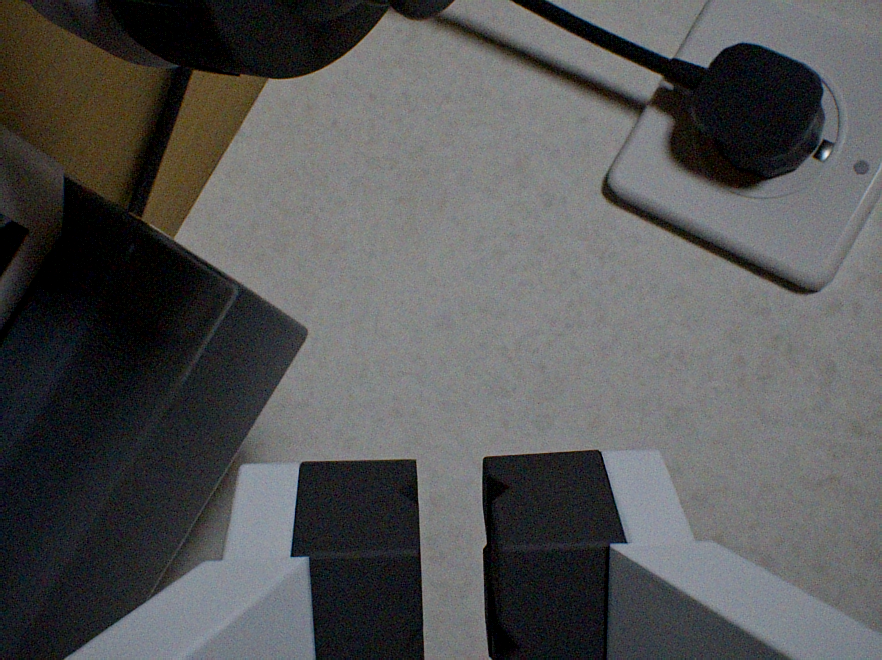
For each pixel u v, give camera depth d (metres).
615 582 0.103
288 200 0.524
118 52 0.229
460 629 0.464
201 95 0.508
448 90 0.513
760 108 0.438
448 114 0.511
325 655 0.106
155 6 0.210
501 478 0.112
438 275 0.497
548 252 0.485
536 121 0.499
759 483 0.443
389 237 0.507
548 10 0.475
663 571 0.099
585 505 0.108
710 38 0.475
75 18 0.219
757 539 0.440
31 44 0.430
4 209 0.301
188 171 0.522
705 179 0.464
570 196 0.488
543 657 0.107
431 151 0.509
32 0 0.225
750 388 0.451
